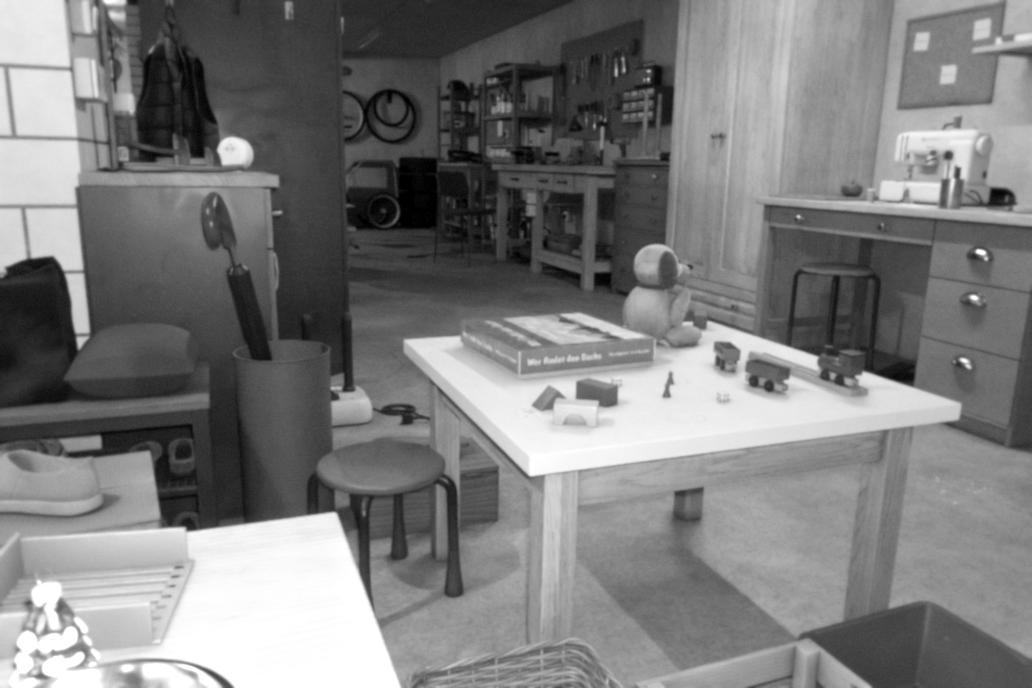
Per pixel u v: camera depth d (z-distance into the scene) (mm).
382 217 11159
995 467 2444
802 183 3812
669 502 2143
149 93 2698
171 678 347
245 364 1728
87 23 1837
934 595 1699
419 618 1576
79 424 1493
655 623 1575
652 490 1238
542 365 1460
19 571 497
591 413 1193
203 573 513
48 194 1829
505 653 1146
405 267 6798
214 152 1940
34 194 1819
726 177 4136
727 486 2259
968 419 2772
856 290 3952
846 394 1392
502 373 1496
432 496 1794
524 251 7176
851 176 3909
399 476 1538
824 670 1154
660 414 1267
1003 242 2567
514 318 1725
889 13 3781
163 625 450
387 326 4356
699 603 1650
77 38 1928
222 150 2218
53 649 376
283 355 1916
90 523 1220
